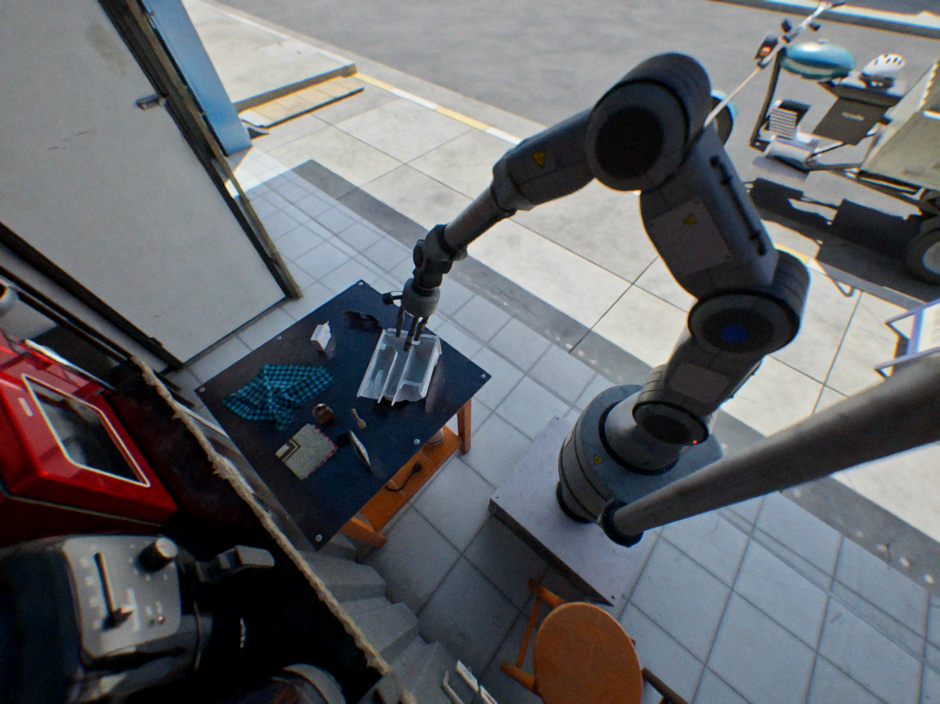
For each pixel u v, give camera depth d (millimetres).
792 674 1297
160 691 394
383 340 1126
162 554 454
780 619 1388
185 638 436
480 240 2698
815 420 307
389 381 1071
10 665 322
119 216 1480
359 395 1016
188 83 2936
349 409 1081
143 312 1743
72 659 335
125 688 360
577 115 447
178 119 1456
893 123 2316
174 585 464
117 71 1263
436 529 1571
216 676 478
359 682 557
